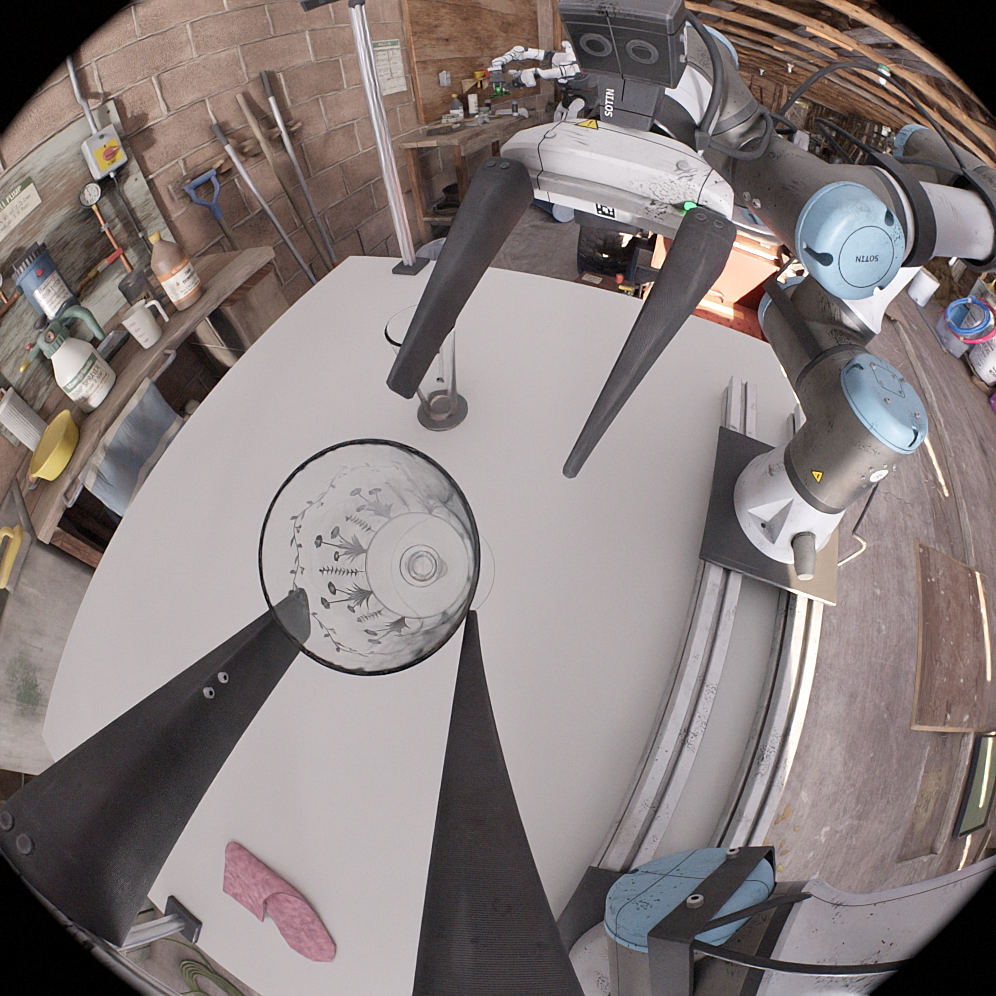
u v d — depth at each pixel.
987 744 0.561
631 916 0.101
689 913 0.089
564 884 0.251
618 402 0.128
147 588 0.414
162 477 0.509
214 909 0.197
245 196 1.083
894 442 0.191
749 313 1.392
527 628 0.383
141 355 0.689
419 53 1.292
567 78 1.507
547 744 0.326
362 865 0.262
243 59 0.612
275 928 0.201
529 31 1.953
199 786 0.054
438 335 0.159
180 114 0.589
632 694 0.343
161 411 0.690
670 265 0.121
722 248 0.116
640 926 0.093
